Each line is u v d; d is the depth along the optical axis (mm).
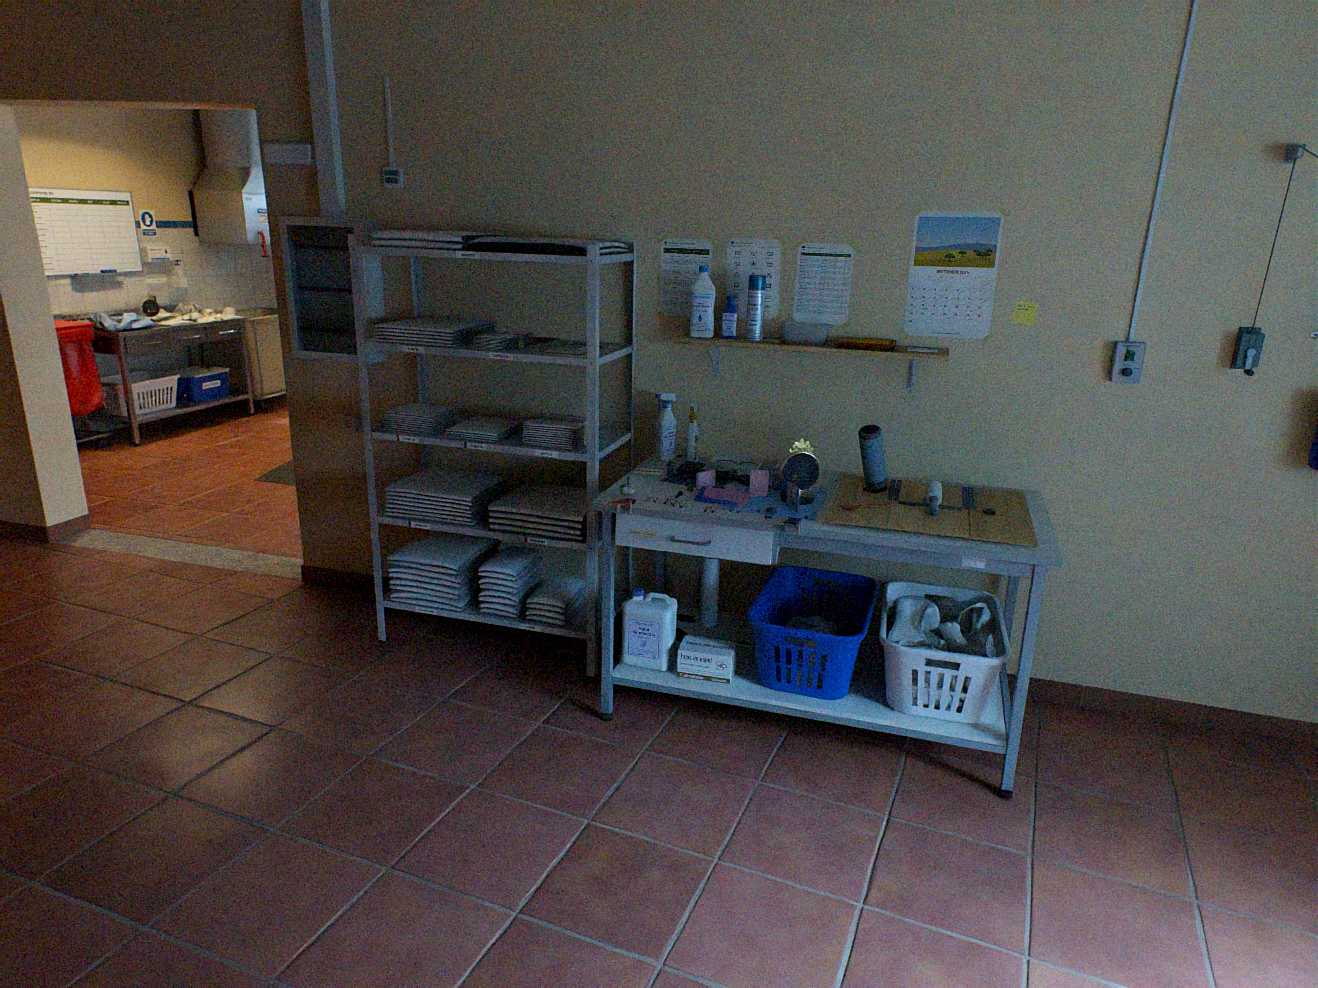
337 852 2674
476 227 3776
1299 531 3198
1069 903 2555
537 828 2789
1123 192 3068
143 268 7582
